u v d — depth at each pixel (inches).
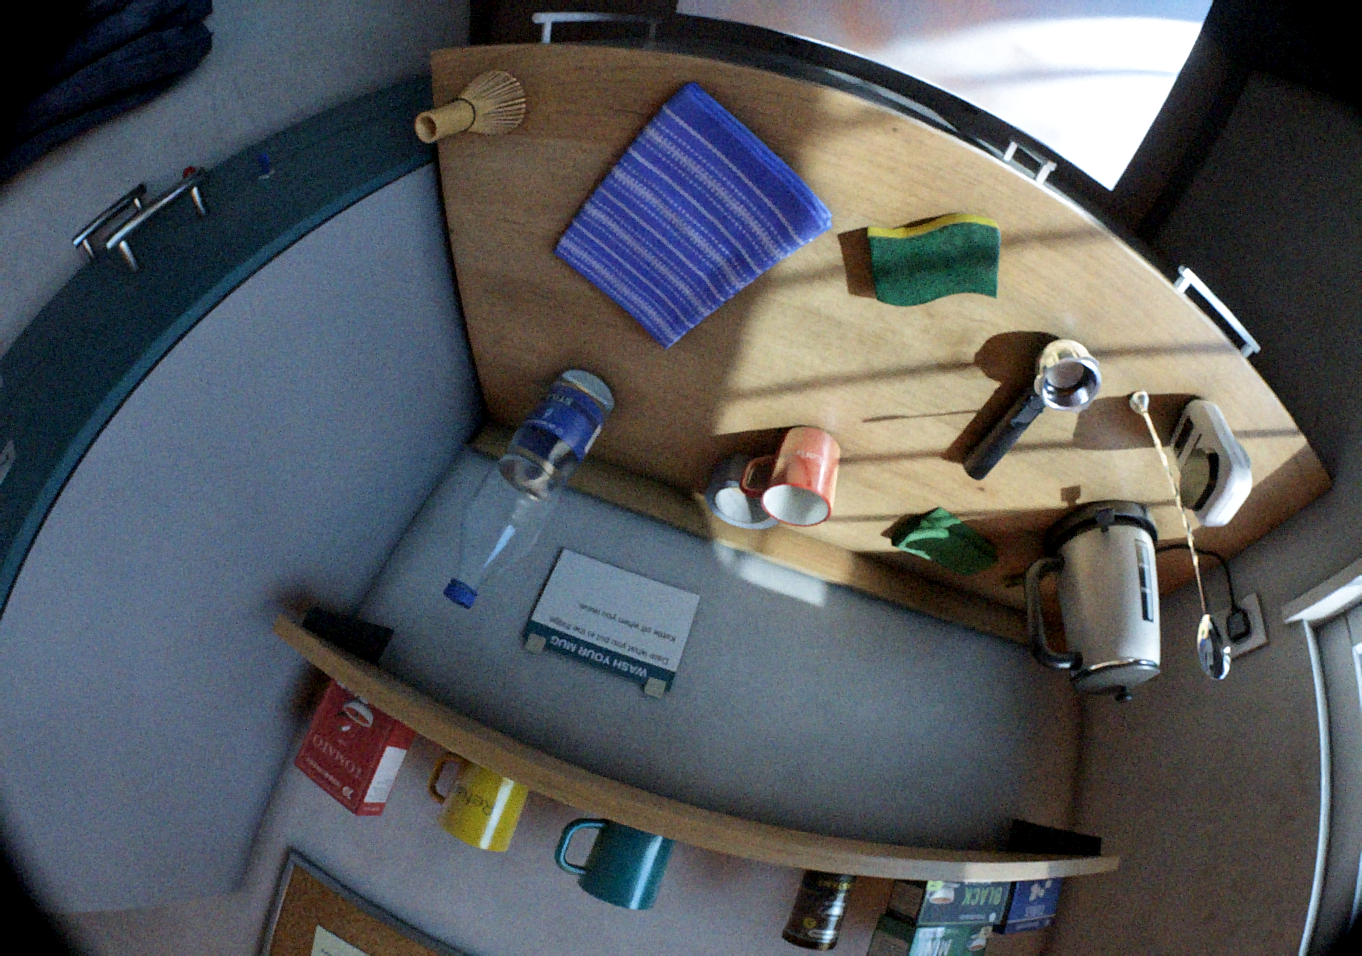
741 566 27.73
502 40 32.30
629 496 28.12
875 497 23.84
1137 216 27.67
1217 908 6.20
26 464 3.63
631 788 18.09
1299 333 11.31
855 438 20.99
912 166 10.89
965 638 27.34
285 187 12.19
